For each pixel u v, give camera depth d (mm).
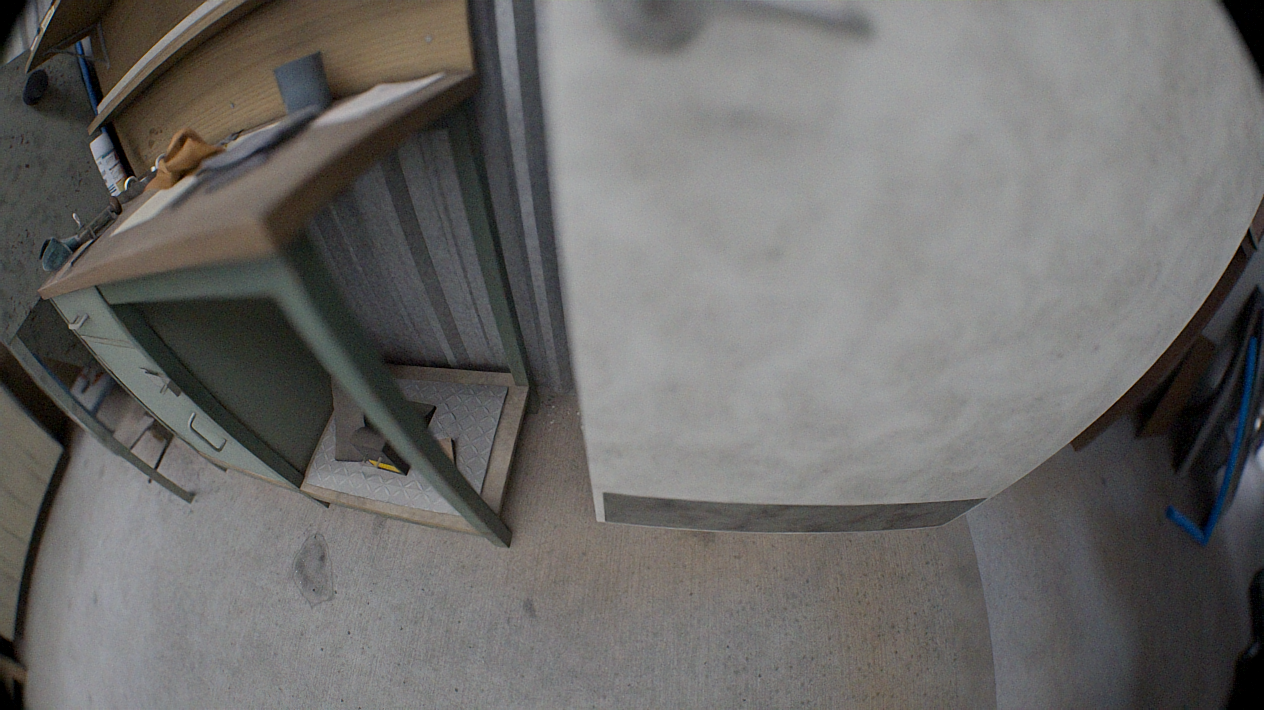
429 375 1034
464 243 802
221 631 586
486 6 435
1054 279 257
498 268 726
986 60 147
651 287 351
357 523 876
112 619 418
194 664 485
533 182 663
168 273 240
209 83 380
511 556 862
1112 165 149
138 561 607
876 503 715
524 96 540
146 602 533
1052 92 139
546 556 867
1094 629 520
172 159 287
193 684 443
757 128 231
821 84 199
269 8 315
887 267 298
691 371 437
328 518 872
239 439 598
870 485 643
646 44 197
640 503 777
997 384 391
